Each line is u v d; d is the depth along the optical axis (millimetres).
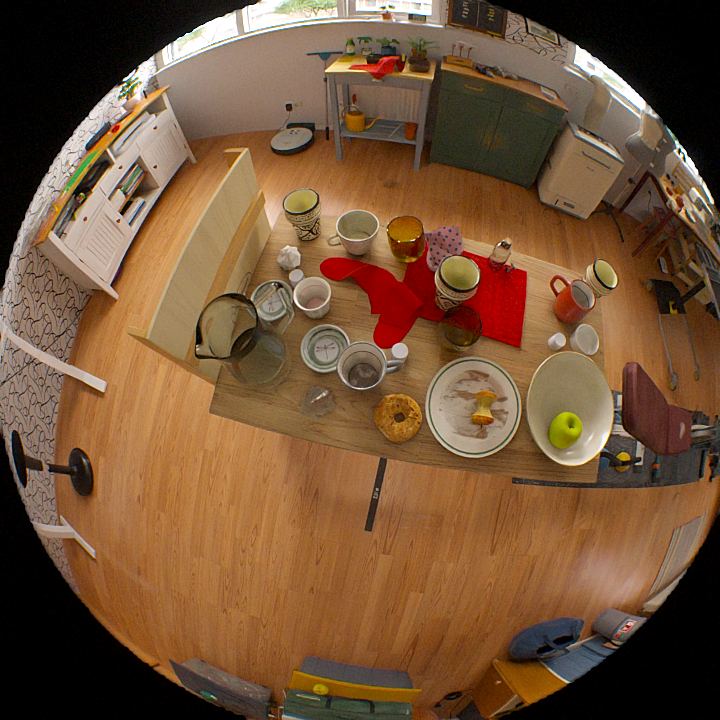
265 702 757
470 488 1440
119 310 1713
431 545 1365
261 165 2025
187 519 1377
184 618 1176
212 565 1310
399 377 645
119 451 1460
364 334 669
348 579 1317
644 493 1368
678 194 1208
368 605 1274
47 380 1371
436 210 1874
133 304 1721
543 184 1782
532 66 1100
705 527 1108
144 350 1632
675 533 1217
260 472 1462
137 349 1634
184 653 1057
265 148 2090
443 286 581
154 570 1263
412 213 1864
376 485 1450
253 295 671
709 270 1025
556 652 1018
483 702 755
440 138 1728
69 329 1592
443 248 669
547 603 1223
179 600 1217
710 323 1715
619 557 1258
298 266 714
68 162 834
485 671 1086
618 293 1740
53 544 977
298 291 633
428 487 1446
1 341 481
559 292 653
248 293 697
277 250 728
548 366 608
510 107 1311
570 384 624
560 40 635
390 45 1260
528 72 1174
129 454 1459
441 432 599
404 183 1941
